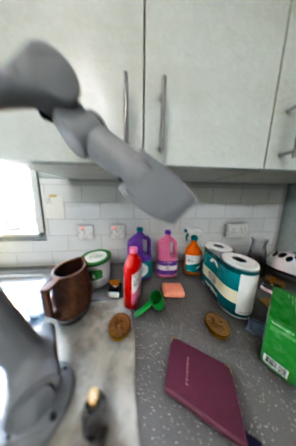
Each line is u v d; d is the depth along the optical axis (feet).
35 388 0.561
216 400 0.738
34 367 0.599
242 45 0.990
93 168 1.215
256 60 1.018
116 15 0.885
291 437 0.646
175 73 0.981
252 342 1.069
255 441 0.634
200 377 0.832
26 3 0.830
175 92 1.003
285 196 2.428
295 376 0.799
